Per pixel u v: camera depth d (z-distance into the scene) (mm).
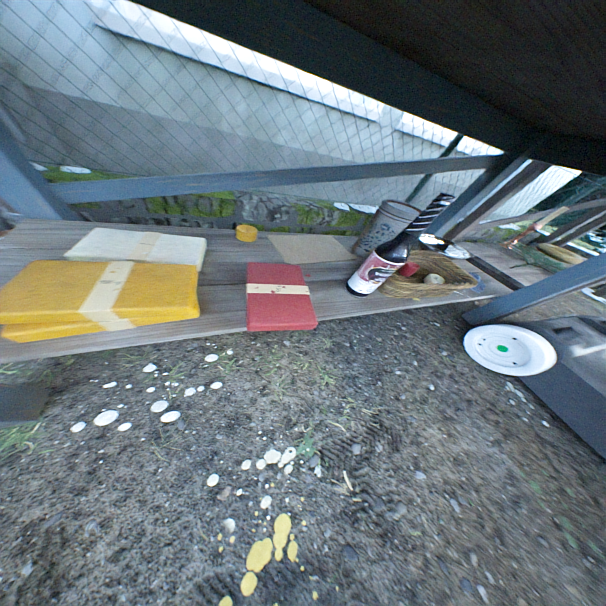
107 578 250
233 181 516
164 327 321
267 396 447
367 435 435
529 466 464
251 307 354
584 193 1445
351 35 345
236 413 410
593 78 276
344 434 426
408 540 332
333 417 446
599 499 446
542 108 434
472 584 313
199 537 288
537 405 598
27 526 263
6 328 242
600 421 482
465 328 799
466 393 573
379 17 288
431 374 594
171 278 321
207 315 357
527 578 331
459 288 521
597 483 470
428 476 405
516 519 386
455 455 445
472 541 349
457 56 328
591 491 454
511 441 498
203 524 297
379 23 303
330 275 539
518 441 502
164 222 738
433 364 624
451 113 500
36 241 393
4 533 256
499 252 1063
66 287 267
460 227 978
